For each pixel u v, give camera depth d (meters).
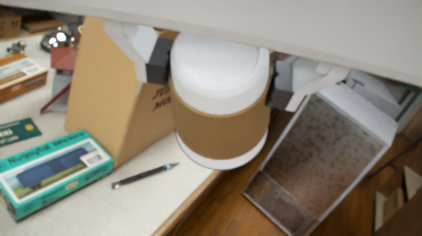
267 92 0.148
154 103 0.537
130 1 0.099
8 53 0.675
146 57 0.138
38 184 0.413
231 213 1.852
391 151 3.743
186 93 0.136
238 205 1.930
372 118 1.609
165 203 0.538
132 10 0.102
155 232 0.483
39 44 0.758
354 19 0.092
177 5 0.098
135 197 0.521
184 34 0.138
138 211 0.501
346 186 1.583
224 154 0.183
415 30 0.091
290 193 1.795
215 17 0.100
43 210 0.427
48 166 0.444
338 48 0.103
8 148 0.480
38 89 0.625
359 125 1.478
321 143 1.617
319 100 1.572
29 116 0.556
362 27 0.094
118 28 0.120
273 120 3.037
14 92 0.562
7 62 0.587
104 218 0.463
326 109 1.561
